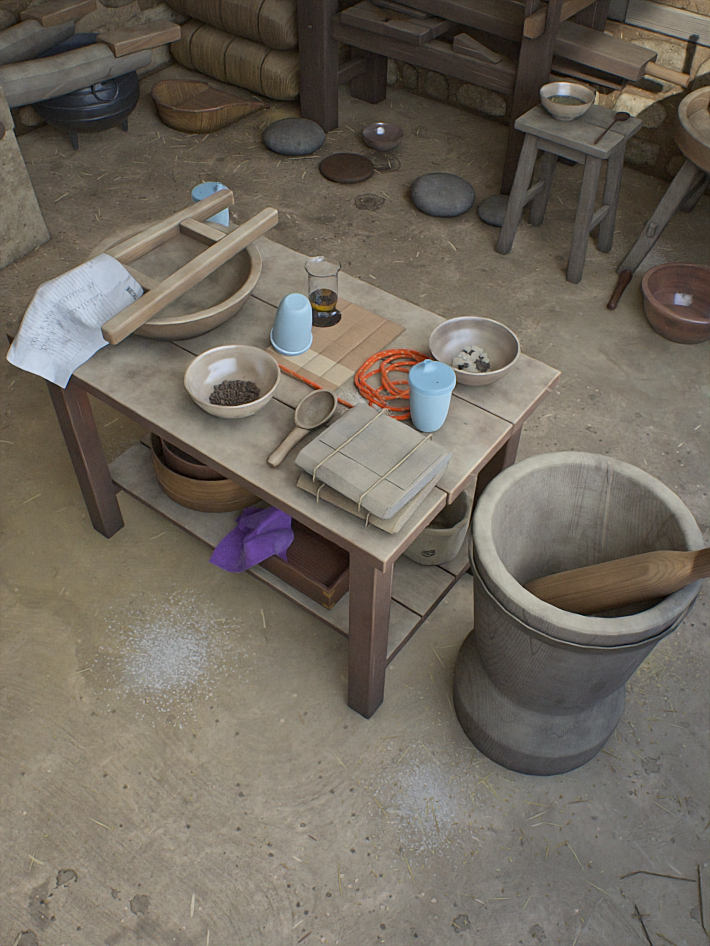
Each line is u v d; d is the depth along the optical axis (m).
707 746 1.752
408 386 1.569
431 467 1.345
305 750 1.737
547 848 1.611
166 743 1.742
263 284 1.769
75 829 1.623
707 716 1.796
